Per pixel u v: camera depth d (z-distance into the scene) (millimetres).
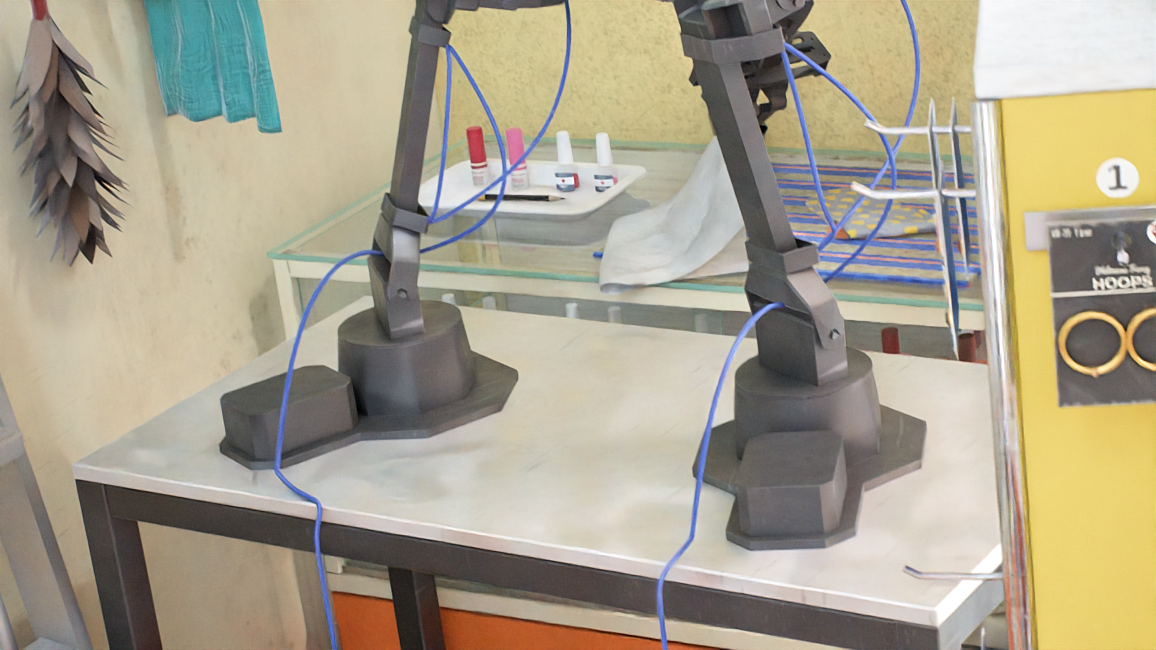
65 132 2655
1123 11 1369
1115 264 1309
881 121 3090
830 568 2151
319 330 2841
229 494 2457
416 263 2522
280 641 3184
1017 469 1377
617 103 3261
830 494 2185
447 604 3090
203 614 3049
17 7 2704
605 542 2250
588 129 3297
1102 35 1331
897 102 3071
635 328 2729
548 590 2282
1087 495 1381
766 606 2156
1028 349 1356
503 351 2713
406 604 3017
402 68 3323
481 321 2805
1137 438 1365
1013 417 1366
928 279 2663
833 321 2285
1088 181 1319
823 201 2239
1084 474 1377
